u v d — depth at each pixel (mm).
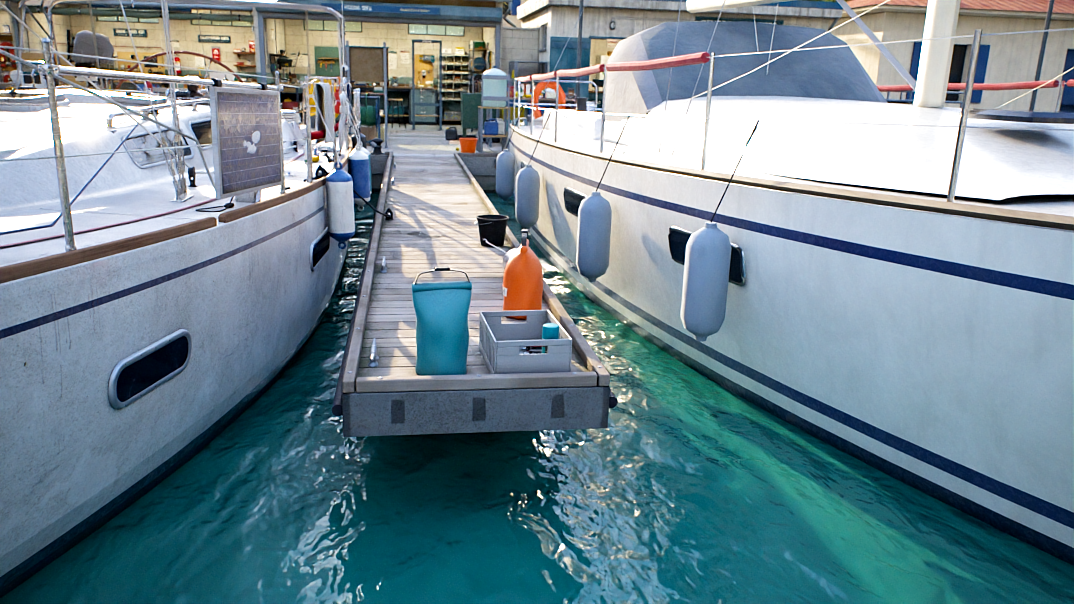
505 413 3081
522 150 8900
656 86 6960
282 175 4255
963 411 3118
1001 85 6868
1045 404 2797
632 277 5396
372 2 16854
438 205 7448
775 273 3825
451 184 8960
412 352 3439
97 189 3877
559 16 16539
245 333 3724
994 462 3095
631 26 16804
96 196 3793
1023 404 2872
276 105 4023
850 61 7509
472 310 4093
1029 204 3153
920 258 3052
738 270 4085
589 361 3260
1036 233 2650
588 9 16587
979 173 3454
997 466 3090
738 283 4114
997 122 4463
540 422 3113
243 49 19558
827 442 3992
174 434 3251
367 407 2993
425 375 3137
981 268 2839
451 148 13608
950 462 3294
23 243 2648
